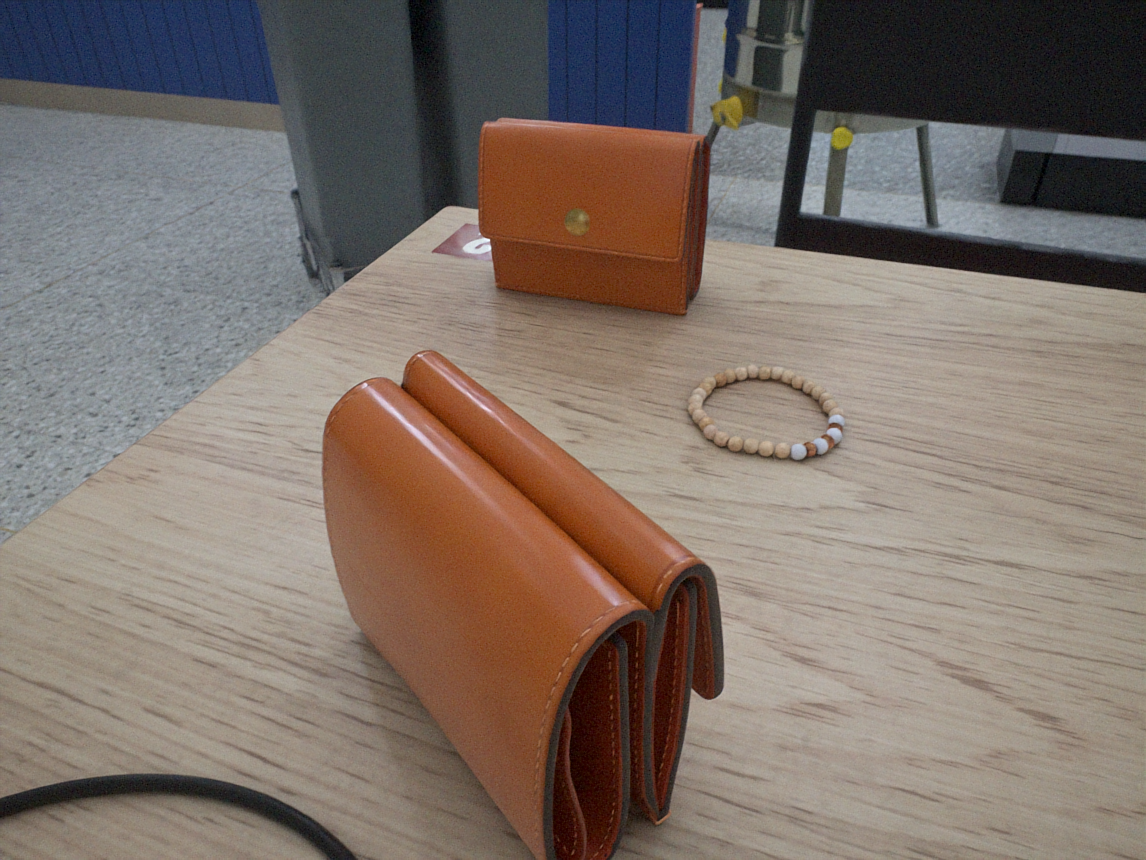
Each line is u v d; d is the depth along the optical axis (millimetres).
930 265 858
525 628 156
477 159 1736
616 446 324
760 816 202
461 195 1784
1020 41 735
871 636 246
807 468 311
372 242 1735
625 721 166
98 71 3419
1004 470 308
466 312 415
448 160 1785
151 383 1782
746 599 259
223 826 202
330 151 1607
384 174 1669
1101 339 384
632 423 336
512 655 158
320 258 1799
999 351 377
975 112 778
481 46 1615
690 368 369
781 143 3048
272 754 218
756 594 260
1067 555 272
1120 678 233
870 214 2485
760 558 273
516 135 382
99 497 303
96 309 2064
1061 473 306
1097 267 795
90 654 245
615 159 370
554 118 2850
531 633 155
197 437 333
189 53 3221
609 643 154
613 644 153
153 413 1689
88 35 3342
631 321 405
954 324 398
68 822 203
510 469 187
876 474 307
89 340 1938
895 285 432
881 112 811
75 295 2129
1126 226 2381
